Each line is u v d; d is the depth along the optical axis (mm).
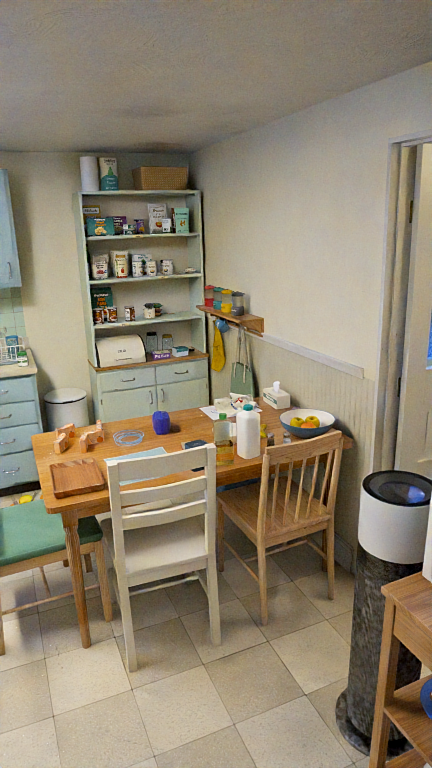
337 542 2732
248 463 2244
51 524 2313
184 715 1898
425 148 2013
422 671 2049
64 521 2018
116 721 1879
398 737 1723
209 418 2783
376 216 2136
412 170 2066
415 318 2212
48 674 2092
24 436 3404
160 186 3657
